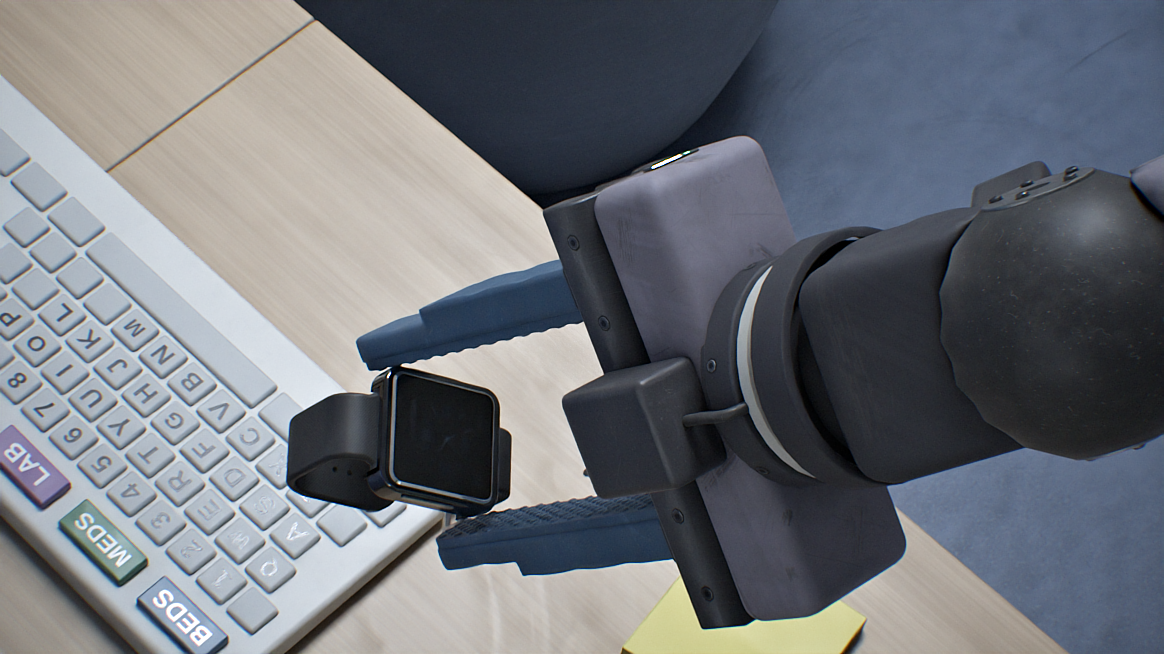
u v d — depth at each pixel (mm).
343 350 1197
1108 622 2002
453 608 1133
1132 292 614
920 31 2297
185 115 1259
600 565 801
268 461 1143
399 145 1260
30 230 1195
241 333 1182
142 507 1124
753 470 722
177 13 1291
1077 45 2306
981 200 757
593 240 735
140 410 1150
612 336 744
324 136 1259
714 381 708
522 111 2005
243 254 1219
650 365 727
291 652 1115
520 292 784
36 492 1118
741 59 2127
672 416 714
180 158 1245
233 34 1287
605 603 1141
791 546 724
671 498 749
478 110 2005
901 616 1149
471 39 1922
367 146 1258
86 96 1259
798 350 689
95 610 1114
